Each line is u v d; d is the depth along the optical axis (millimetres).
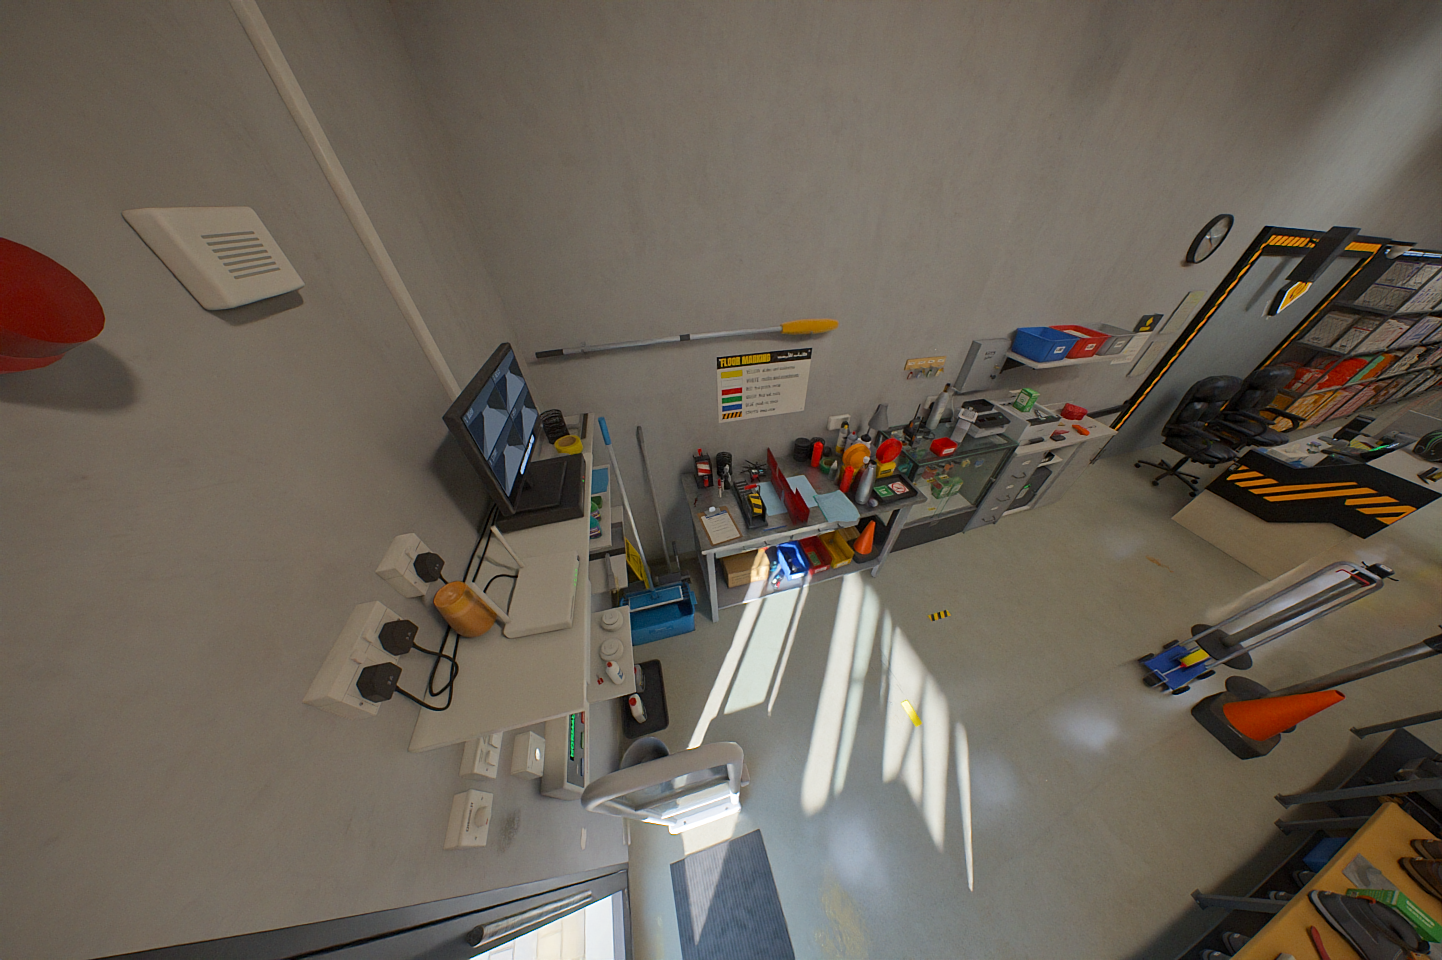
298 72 514
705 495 2023
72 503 242
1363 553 2644
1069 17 1182
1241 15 1295
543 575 744
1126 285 2174
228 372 371
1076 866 1386
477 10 856
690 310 1575
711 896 1367
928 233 1618
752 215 1386
